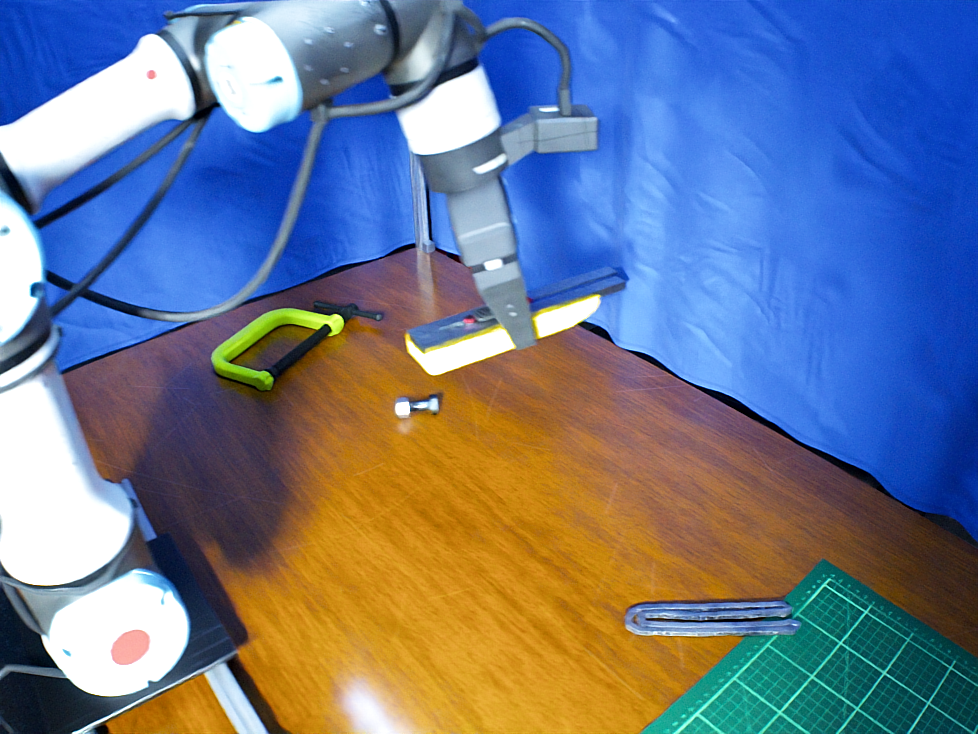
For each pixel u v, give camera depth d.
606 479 0.779
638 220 0.900
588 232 0.998
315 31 0.347
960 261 0.590
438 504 0.751
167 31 0.395
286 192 1.117
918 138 0.582
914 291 0.648
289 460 0.813
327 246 1.226
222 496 0.761
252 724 0.508
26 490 0.329
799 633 0.589
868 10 0.566
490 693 0.559
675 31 0.752
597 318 1.059
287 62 0.340
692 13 0.724
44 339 0.316
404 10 0.378
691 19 0.729
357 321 1.088
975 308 0.589
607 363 0.976
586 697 0.553
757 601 0.627
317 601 0.641
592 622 0.618
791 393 0.815
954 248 0.594
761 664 0.566
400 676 0.573
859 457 0.772
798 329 0.778
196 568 0.671
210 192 1.037
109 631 0.371
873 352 0.709
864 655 0.561
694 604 0.621
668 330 0.941
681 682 0.560
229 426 0.869
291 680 0.567
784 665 0.562
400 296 1.155
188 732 0.517
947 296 0.615
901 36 0.550
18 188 0.348
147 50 0.389
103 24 0.816
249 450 0.829
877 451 0.751
